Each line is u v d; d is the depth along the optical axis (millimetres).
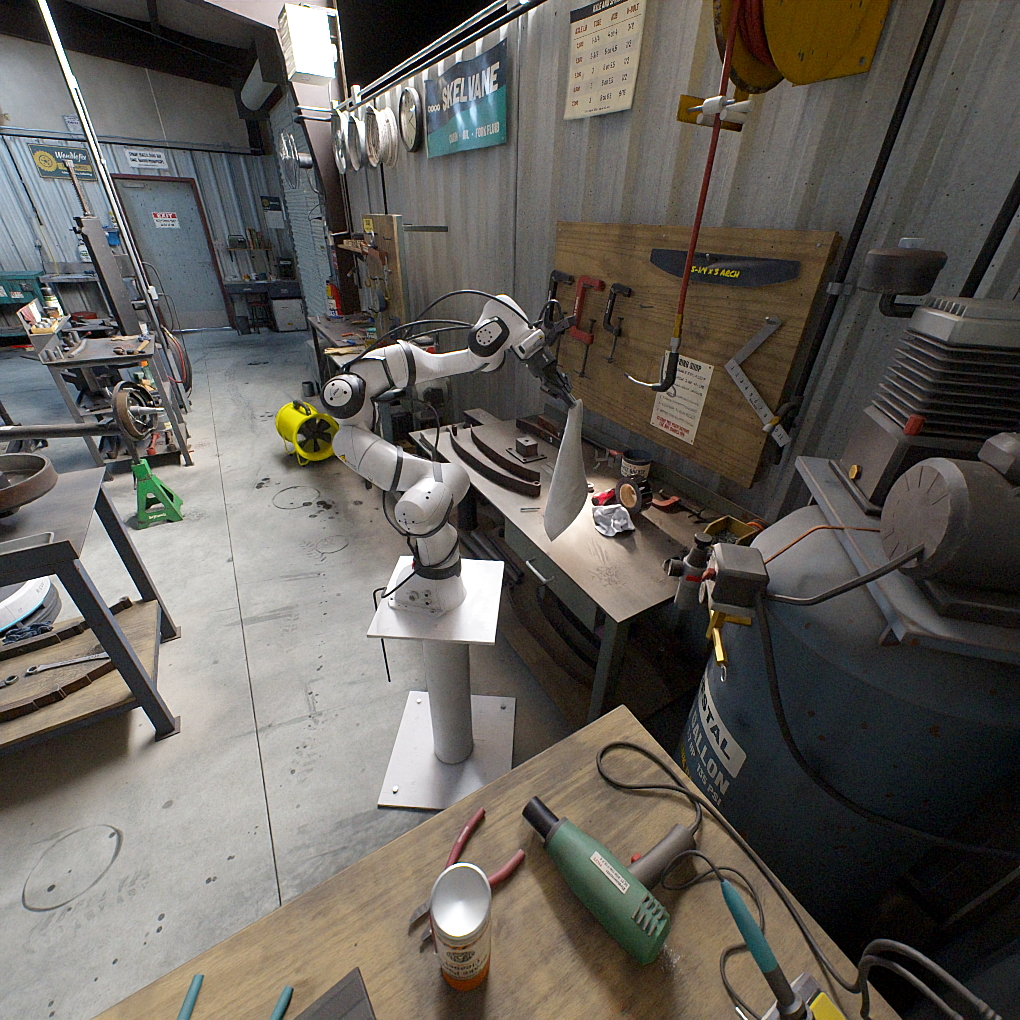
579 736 872
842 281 1130
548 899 662
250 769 1681
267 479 3491
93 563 2619
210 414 4559
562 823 691
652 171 1579
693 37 1325
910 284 792
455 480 1184
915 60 924
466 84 2304
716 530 1477
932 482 600
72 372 4508
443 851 708
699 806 763
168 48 6055
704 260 1406
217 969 591
